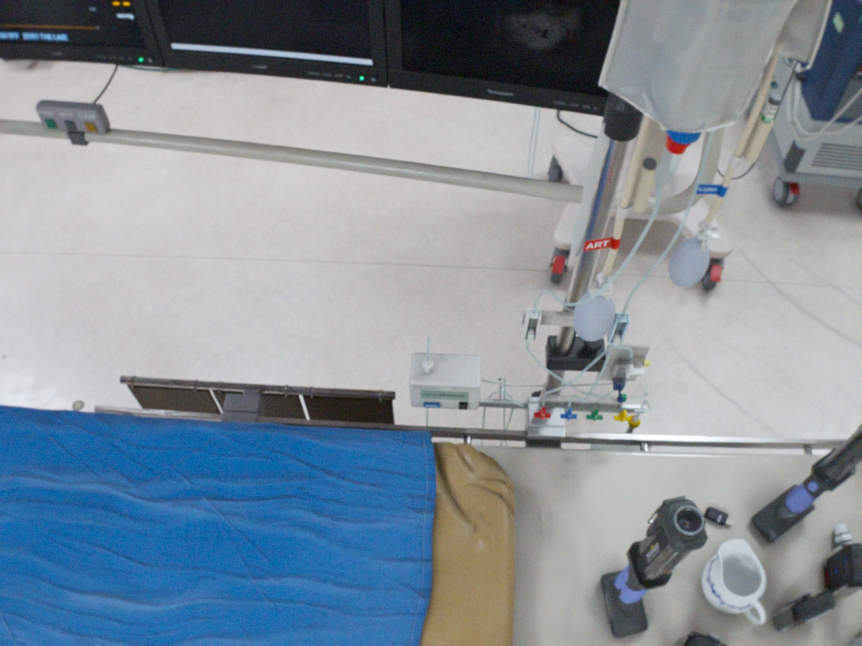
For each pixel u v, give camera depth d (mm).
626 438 1230
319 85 2910
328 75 1331
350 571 1015
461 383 1173
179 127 2795
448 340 2259
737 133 2753
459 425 2106
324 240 2474
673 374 2185
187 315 2318
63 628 964
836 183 2412
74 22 1324
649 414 2115
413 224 2507
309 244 2466
